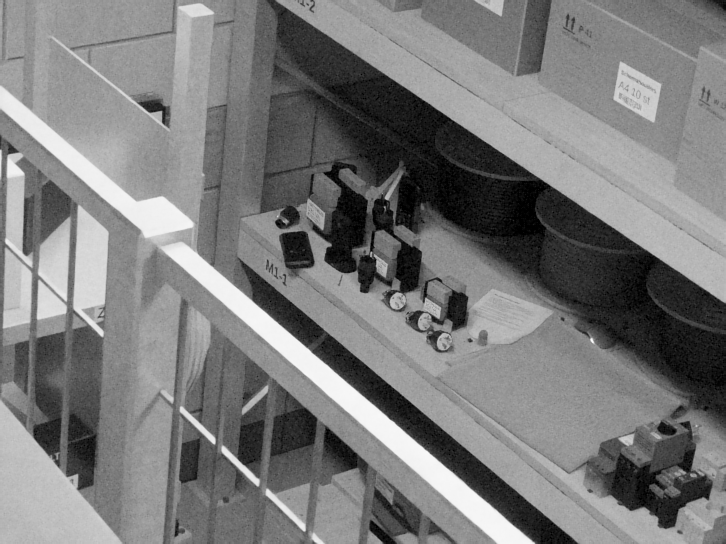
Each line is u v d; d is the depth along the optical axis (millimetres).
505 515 5016
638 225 3699
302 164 4986
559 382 4314
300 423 5387
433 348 4395
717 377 4348
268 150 4905
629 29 3786
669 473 3946
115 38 4513
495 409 4204
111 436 1406
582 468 4070
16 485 1229
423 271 4672
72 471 3198
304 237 4697
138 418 1383
